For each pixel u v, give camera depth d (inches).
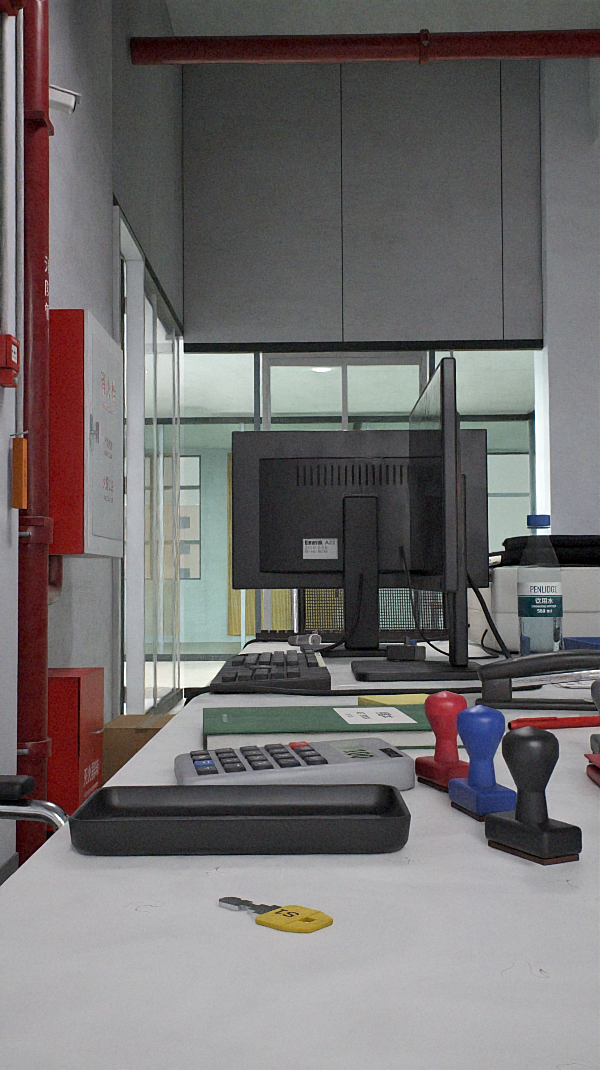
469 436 76.07
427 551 58.08
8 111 125.24
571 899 17.76
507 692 43.64
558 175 325.99
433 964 14.79
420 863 20.00
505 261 330.99
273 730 32.87
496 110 333.23
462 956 15.10
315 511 75.28
